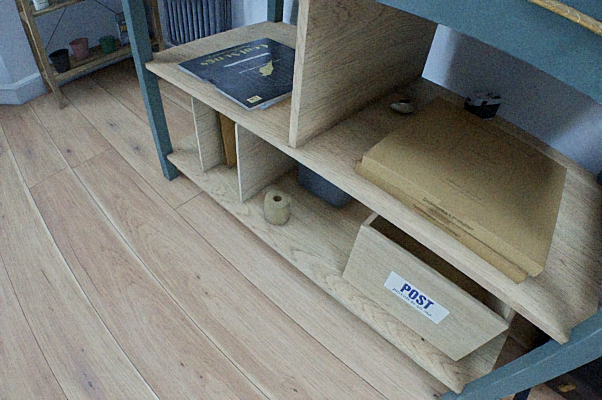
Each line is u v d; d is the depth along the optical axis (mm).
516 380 485
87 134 1343
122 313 840
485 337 590
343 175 567
